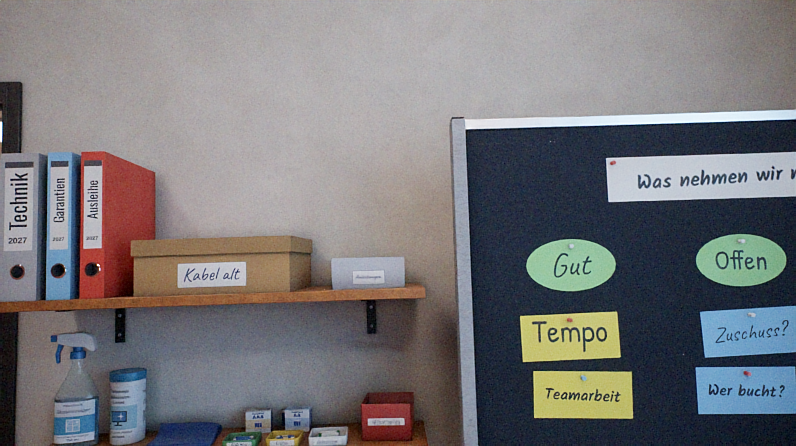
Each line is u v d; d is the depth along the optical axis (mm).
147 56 1555
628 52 1579
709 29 1588
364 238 1529
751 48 1586
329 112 1552
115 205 1282
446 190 1542
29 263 1218
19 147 1523
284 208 1531
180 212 1525
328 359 1503
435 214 1537
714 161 1225
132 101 1545
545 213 1213
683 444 1181
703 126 1231
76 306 1208
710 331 1198
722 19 1591
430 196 1540
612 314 1198
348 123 1551
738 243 1212
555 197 1216
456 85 1564
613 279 1204
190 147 1539
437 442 1493
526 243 1208
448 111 1558
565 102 1566
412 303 1518
